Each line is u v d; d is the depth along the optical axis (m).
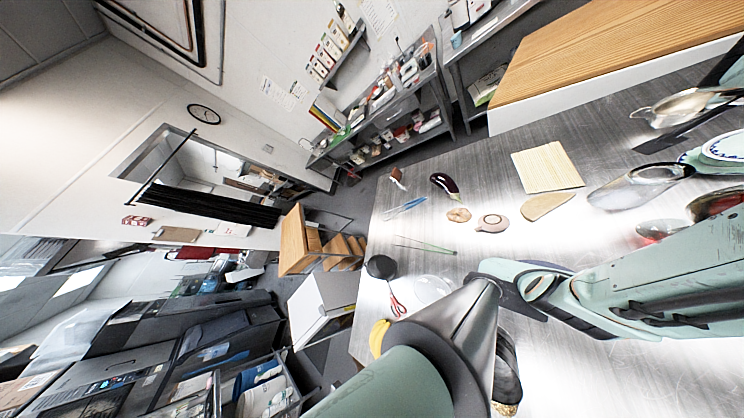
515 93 0.722
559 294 0.173
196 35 1.423
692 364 0.253
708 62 0.358
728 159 0.269
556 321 0.357
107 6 1.295
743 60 0.108
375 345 0.539
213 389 1.487
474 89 1.415
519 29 1.207
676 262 0.090
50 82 1.259
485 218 0.472
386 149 2.213
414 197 0.794
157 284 4.409
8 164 1.110
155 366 1.677
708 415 0.233
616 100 0.436
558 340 0.346
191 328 2.212
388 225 0.840
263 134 2.451
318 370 1.750
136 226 1.471
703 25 0.428
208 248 1.889
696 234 0.087
